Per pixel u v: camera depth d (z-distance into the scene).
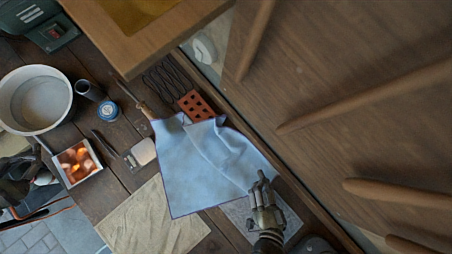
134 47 0.222
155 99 0.682
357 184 0.259
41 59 0.678
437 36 0.128
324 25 0.182
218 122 0.636
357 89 0.201
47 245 1.327
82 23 0.222
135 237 0.598
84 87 0.618
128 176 0.630
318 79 0.234
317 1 0.172
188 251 0.602
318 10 0.177
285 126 0.308
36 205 1.181
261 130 0.520
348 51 0.181
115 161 0.635
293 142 0.412
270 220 0.461
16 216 0.980
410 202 0.200
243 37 0.296
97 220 0.600
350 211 0.422
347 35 0.172
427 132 0.176
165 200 0.623
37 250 1.315
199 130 0.626
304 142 0.372
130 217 0.607
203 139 0.634
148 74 0.697
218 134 0.653
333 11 0.167
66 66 0.680
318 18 0.182
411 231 0.298
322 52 0.203
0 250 1.300
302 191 0.592
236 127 0.685
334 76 0.212
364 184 0.250
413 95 0.164
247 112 0.511
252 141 0.643
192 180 0.638
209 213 0.627
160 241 0.601
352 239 0.596
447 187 0.198
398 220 0.304
